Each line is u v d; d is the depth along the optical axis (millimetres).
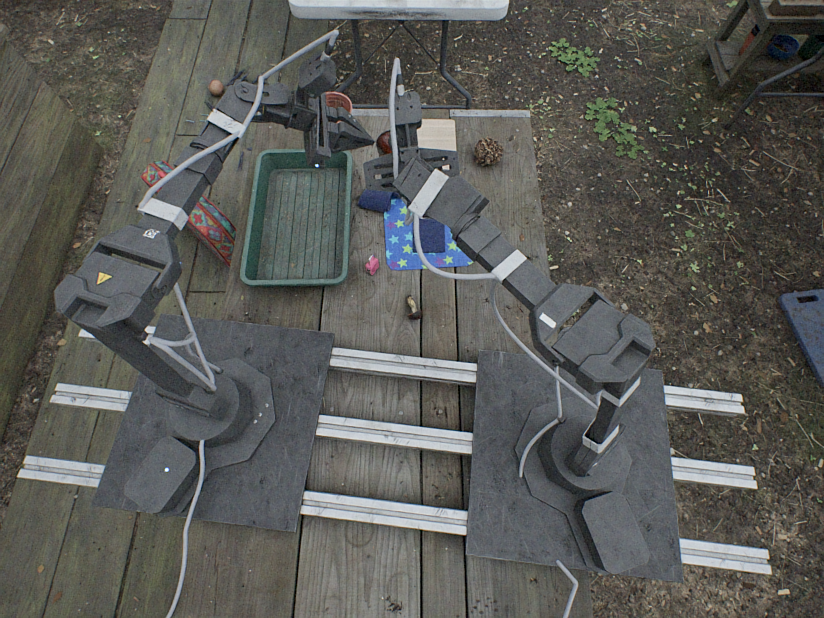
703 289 1944
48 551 1534
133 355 567
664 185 2159
